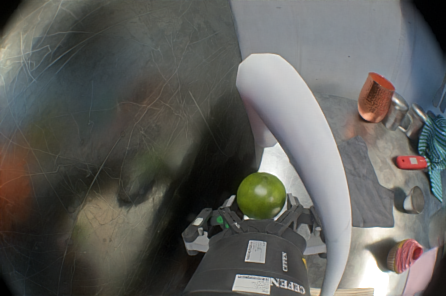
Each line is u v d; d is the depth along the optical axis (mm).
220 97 273
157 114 148
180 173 203
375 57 177
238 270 54
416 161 126
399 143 182
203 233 133
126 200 126
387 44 122
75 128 75
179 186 205
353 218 154
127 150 122
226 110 309
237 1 237
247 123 481
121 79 100
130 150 125
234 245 74
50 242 51
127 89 108
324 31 215
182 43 152
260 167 272
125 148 120
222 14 214
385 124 217
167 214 188
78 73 65
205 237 128
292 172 248
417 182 115
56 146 62
